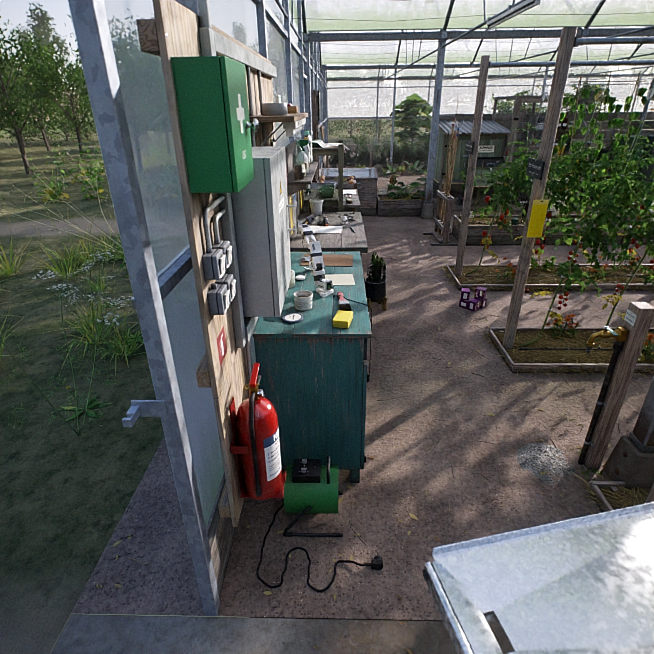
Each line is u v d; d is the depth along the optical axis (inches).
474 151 169.88
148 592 70.81
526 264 123.30
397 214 304.98
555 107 105.82
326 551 76.93
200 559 61.58
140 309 44.58
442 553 36.84
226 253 52.88
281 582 71.74
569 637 30.97
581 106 221.93
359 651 62.88
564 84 103.81
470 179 174.48
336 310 83.57
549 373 126.66
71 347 132.44
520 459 96.23
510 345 134.79
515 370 126.76
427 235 260.85
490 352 137.67
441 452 98.44
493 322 156.48
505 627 31.60
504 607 32.86
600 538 37.95
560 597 33.47
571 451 98.25
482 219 253.99
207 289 50.84
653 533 38.33
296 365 78.54
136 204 40.35
